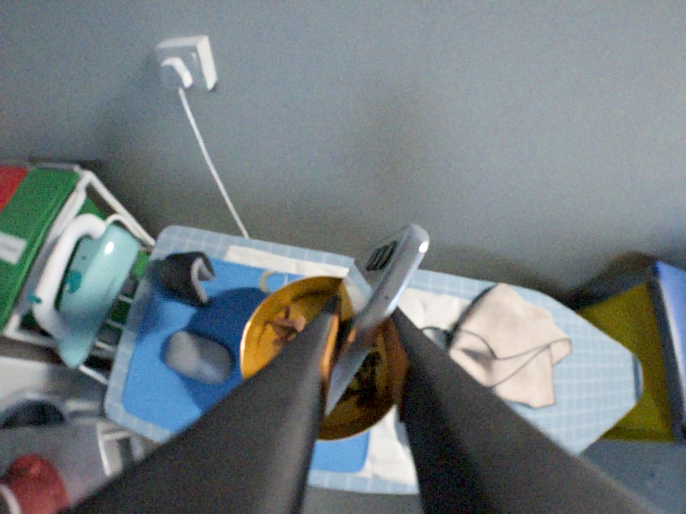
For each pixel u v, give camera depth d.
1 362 0.437
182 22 0.294
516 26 0.247
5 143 0.541
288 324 0.370
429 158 0.507
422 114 0.419
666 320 0.367
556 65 0.273
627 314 0.543
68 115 0.455
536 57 0.275
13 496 0.197
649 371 0.426
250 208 0.776
